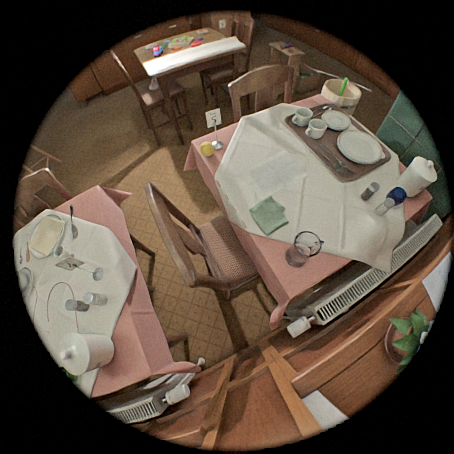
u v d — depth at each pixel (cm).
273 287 71.3
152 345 61.8
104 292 62.7
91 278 65.0
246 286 134.4
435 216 75.3
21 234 73.1
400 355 34.3
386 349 36.3
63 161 199.3
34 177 69.2
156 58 134.1
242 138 88.4
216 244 97.8
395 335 36.7
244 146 86.2
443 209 88.0
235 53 137.7
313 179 77.1
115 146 200.6
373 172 77.3
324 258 64.1
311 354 55.3
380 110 206.6
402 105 84.3
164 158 187.4
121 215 93.3
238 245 96.4
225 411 46.0
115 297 61.7
